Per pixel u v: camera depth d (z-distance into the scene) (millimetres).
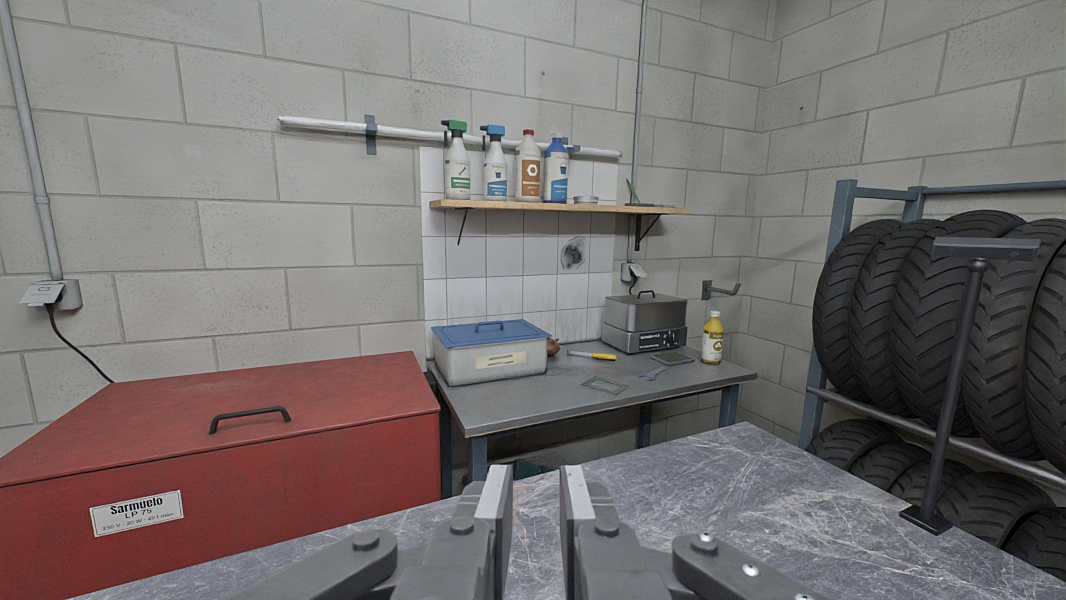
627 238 1773
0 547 720
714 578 71
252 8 1134
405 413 971
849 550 747
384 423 955
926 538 781
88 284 1095
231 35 1126
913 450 1280
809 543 762
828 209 1731
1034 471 946
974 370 910
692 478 949
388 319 1423
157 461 790
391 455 975
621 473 963
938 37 1390
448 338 1297
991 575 701
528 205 1347
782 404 1969
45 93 1005
